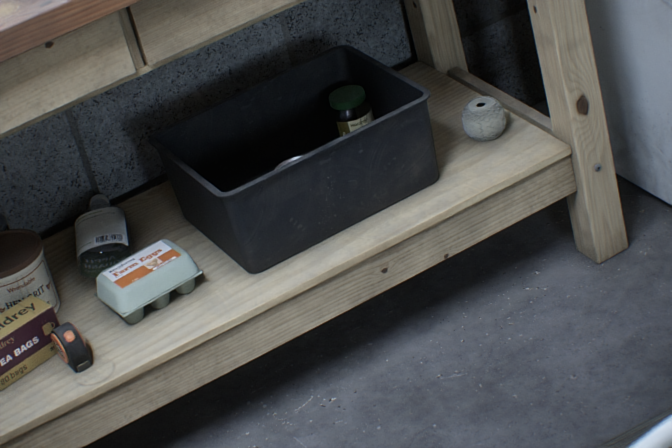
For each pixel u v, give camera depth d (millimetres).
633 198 3241
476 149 3045
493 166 2981
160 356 2732
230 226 2824
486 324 3013
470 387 2871
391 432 2820
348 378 2976
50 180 3174
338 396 2939
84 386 2707
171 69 3212
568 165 3000
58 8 2386
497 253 3195
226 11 2573
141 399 2753
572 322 2956
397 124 2889
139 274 2821
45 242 3134
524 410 2785
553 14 2844
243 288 2841
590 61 2914
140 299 2804
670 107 2974
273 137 3129
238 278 2871
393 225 2896
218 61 3253
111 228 2993
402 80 2966
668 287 2973
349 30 3363
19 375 2766
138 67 2553
